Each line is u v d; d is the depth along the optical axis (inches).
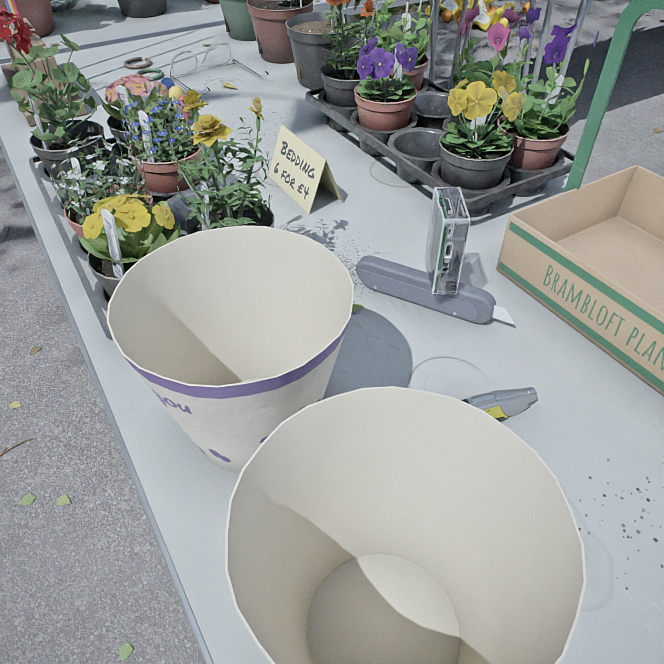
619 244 27.00
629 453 18.84
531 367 21.63
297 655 12.71
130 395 20.76
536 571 11.76
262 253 18.51
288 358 20.32
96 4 57.72
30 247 74.39
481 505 13.59
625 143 94.62
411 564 16.10
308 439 13.23
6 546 45.18
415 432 13.78
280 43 43.83
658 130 97.82
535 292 24.18
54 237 28.04
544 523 11.69
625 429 19.53
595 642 14.71
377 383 21.10
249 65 44.97
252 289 19.24
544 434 19.41
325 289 17.70
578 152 24.56
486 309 22.53
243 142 35.33
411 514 15.23
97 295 22.05
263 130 36.53
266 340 20.27
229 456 17.13
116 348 22.49
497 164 26.77
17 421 54.05
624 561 16.23
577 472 18.33
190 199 21.24
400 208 29.75
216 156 20.40
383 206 29.90
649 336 20.05
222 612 15.30
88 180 28.46
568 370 21.50
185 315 18.67
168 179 27.18
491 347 22.40
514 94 24.84
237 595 10.05
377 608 15.25
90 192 21.75
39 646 39.92
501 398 18.93
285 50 44.30
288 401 14.93
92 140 29.22
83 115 38.36
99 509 47.44
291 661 11.31
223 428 15.33
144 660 39.24
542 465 11.75
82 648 39.81
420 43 34.23
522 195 30.37
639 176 26.89
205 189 20.94
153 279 17.34
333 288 17.27
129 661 39.20
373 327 23.27
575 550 10.60
